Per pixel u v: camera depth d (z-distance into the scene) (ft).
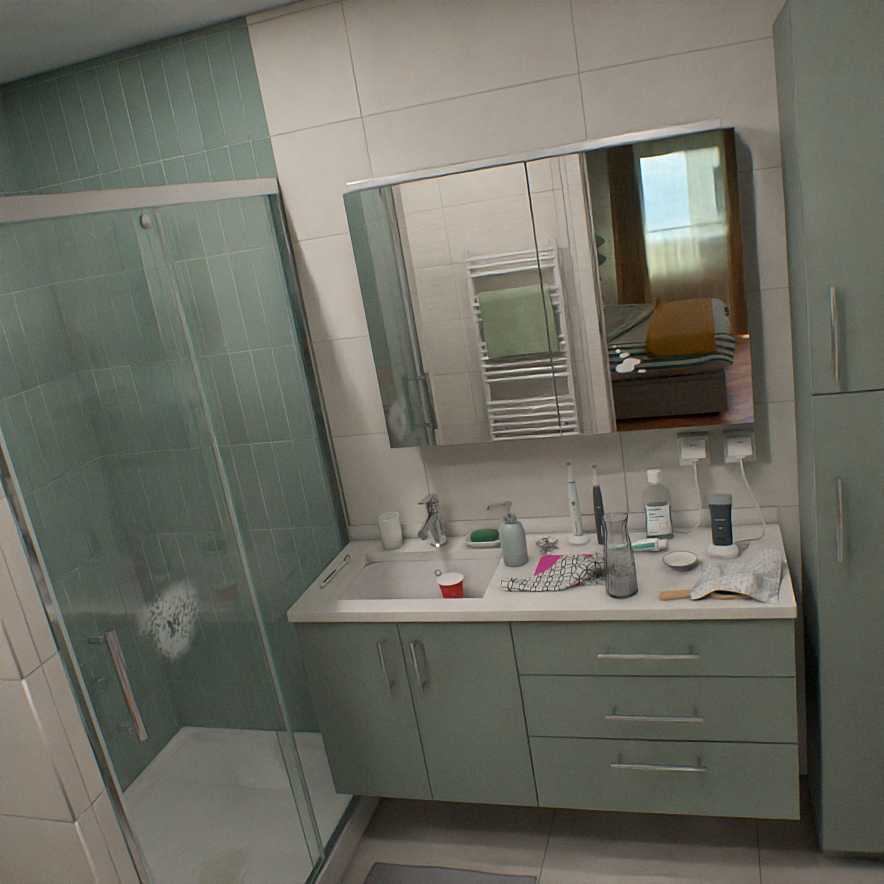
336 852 8.055
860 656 6.463
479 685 7.249
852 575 6.277
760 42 6.439
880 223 5.464
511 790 7.526
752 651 6.452
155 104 7.979
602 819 8.295
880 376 5.771
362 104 7.445
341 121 7.553
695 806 7.050
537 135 7.129
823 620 6.453
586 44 6.789
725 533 7.069
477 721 7.379
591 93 6.901
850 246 5.560
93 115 8.193
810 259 5.656
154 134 8.082
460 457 8.302
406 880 7.920
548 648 6.941
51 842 5.032
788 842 7.600
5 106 8.428
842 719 6.674
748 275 7.026
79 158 8.388
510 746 7.370
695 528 7.563
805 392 6.289
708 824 7.988
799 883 7.144
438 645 7.231
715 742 6.801
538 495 8.205
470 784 7.632
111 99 8.086
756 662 6.472
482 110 7.184
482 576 8.210
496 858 8.034
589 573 7.132
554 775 7.343
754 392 7.324
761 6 6.356
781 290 6.994
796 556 7.690
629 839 7.981
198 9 6.961
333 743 7.923
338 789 8.099
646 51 6.684
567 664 6.941
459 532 8.522
